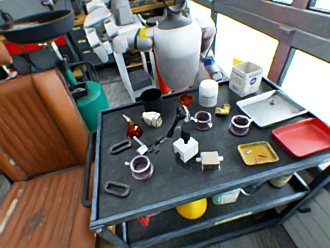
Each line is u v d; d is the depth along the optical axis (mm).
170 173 543
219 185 478
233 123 593
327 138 553
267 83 795
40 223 839
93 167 1055
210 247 1081
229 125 635
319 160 493
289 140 565
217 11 1207
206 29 730
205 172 530
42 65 2882
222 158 537
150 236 706
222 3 1128
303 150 534
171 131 519
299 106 644
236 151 568
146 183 530
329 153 503
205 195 475
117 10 1648
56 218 850
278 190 767
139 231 724
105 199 510
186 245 964
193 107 752
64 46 2769
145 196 501
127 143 655
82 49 2328
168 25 698
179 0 1862
